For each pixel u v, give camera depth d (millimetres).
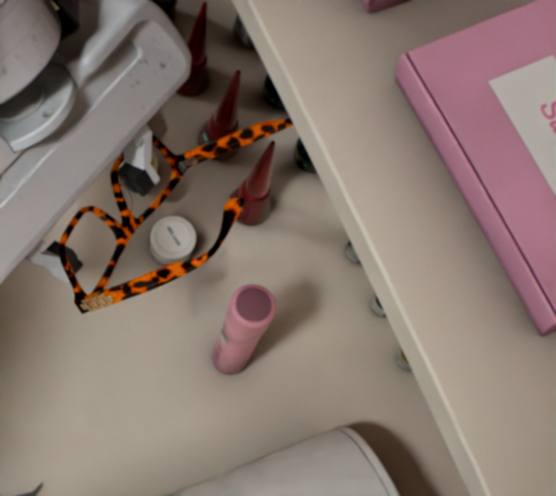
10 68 701
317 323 1028
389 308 578
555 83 570
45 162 773
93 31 762
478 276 572
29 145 752
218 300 1030
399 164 584
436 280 571
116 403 1006
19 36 696
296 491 903
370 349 1025
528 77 570
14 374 1009
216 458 998
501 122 564
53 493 987
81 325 1020
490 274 572
